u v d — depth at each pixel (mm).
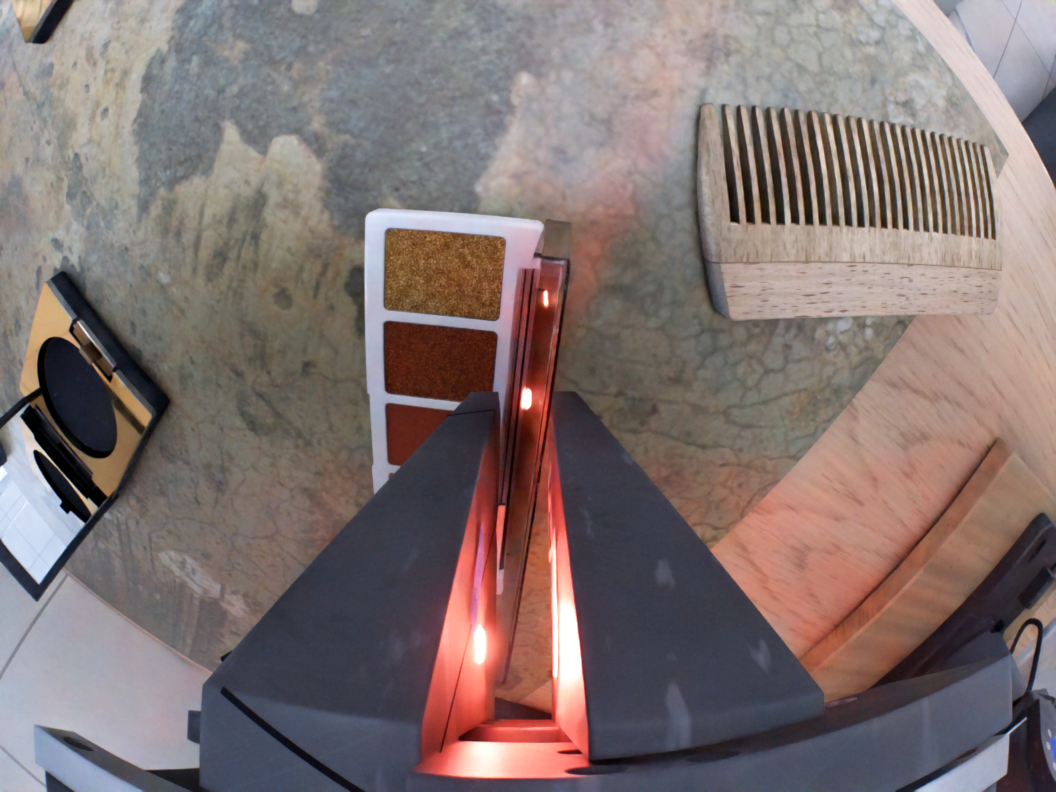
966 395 136
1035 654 127
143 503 182
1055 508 143
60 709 168
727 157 108
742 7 91
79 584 237
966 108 90
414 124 112
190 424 158
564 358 139
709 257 114
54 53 91
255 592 200
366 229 118
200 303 137
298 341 141
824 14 88
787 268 110
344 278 131
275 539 181
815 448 149
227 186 120
